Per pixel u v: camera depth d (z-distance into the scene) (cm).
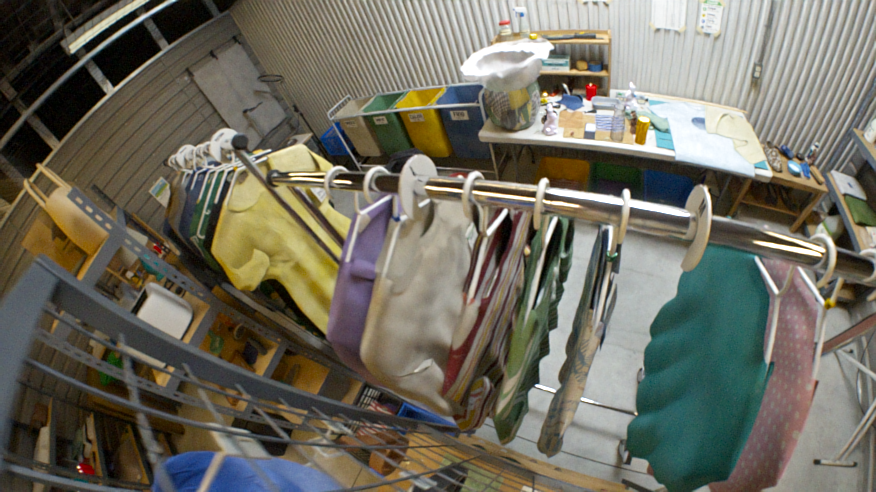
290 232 90.0
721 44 105.3
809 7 51.1
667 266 161.0
